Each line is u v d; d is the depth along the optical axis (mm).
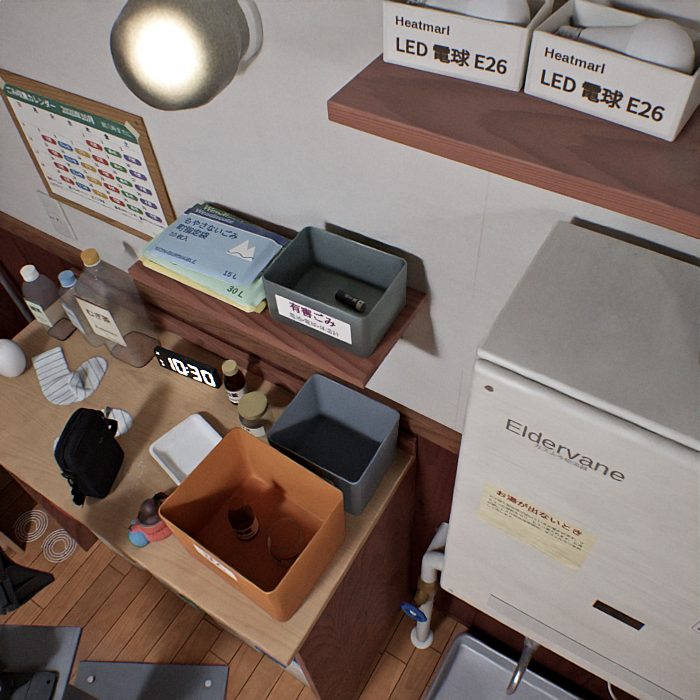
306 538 1184
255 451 1179
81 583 2004
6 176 1467
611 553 671
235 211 1069
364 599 1400
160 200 1160
